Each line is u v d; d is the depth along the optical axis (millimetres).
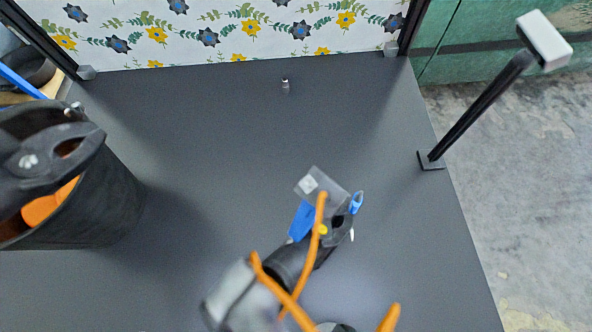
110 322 581
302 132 783
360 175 711
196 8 758
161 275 620
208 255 636
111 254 648
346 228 471
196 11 766
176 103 859
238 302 260
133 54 888
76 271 634
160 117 836
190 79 905
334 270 606
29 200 353
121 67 935
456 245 618
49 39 809
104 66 927
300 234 408
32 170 341
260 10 773
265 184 713
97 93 897
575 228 1344
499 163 1527
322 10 783
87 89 908
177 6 750
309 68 901
